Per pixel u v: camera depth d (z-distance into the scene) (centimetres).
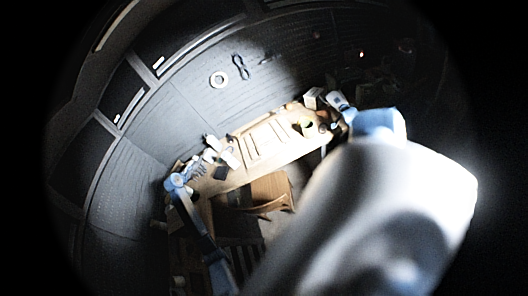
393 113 14.4
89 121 32.5
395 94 60.5
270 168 77.3
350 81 69.3
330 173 11.7
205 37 40.9
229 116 101.9
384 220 5.9
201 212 80.1
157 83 50.0
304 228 9.8
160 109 83.3
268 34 60.9
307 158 145.2
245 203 176.7
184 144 107.6
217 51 62.6
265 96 97.0
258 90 91.8
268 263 10.0
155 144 96.1
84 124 28.3
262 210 82.4
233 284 25.2
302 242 8.9
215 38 44.4
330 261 6.7
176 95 74.9
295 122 89.0
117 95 41.3
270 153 80.9
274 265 9.1
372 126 17.7
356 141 13.0
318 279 6.2
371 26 50.2
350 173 9.7
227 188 82.3
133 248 46.0
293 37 64.5
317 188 12.1
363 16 43.8
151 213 77.1
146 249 55.0
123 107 48.4
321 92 80.2
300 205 13.4
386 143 9.3
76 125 21.1
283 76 87.3
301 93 102.0
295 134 80.7
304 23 56.1
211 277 30.1
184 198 51.9
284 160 76.0
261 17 40.5
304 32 61.8
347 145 13.4
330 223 8.2
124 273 27.7
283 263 8.5
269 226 145.4
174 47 40.4
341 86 72.9
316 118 82.9
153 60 40.2
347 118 51.5
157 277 46.8
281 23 55.5
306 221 10.2
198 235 48.0
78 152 23.4
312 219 9.8
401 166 6.6
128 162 79.5
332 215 8.5
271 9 37.4
